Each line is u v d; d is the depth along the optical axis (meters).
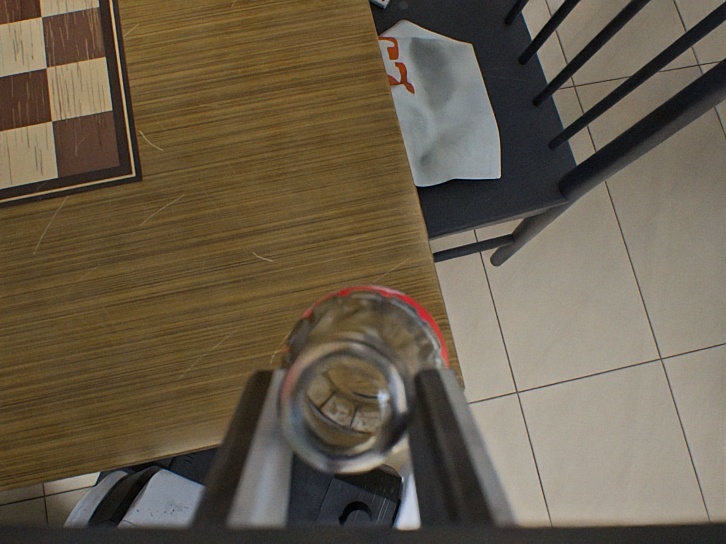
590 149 1.212
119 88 0.405
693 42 0.492
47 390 0.361
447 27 0.746
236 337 0.372
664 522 0.057
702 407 1.105
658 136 0.540
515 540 0.055
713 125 1.233
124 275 0.378
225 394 0.364
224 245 0.384
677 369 1.119
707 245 1.176
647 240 1.173
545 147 0.715
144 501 0.460
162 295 0.376
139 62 0.411
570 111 1.228
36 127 0.397
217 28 0.418
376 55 0.417
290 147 0.400
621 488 1.069
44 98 0.402
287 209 0.391
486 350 1.117
